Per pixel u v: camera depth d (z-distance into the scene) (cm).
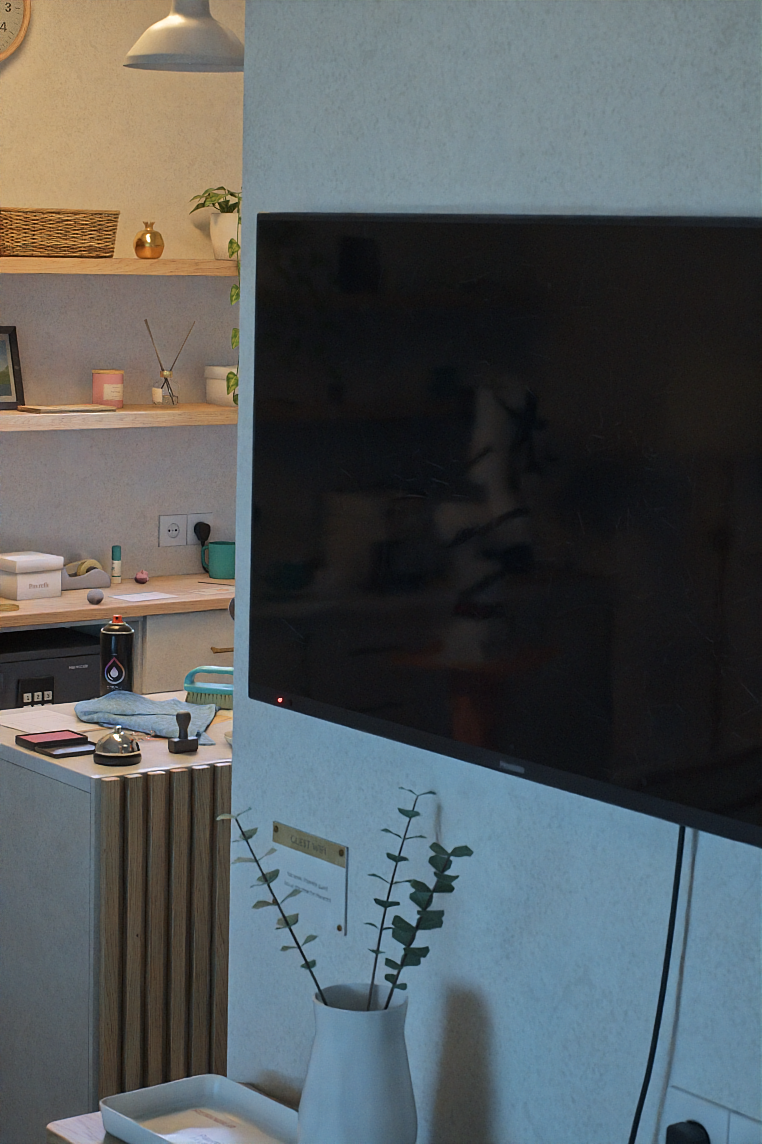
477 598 246.2
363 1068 248.0
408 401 253.3
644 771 227.9
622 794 230.6
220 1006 424.3
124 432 635.8
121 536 639.2
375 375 257.7
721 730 219.3
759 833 216.4
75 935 413.7
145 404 636.1
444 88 255.3
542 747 239.5
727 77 222.3
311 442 267.8
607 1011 243.6
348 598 264.0
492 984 258.1
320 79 272.9
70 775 411.6
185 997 421.7
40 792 420.5
